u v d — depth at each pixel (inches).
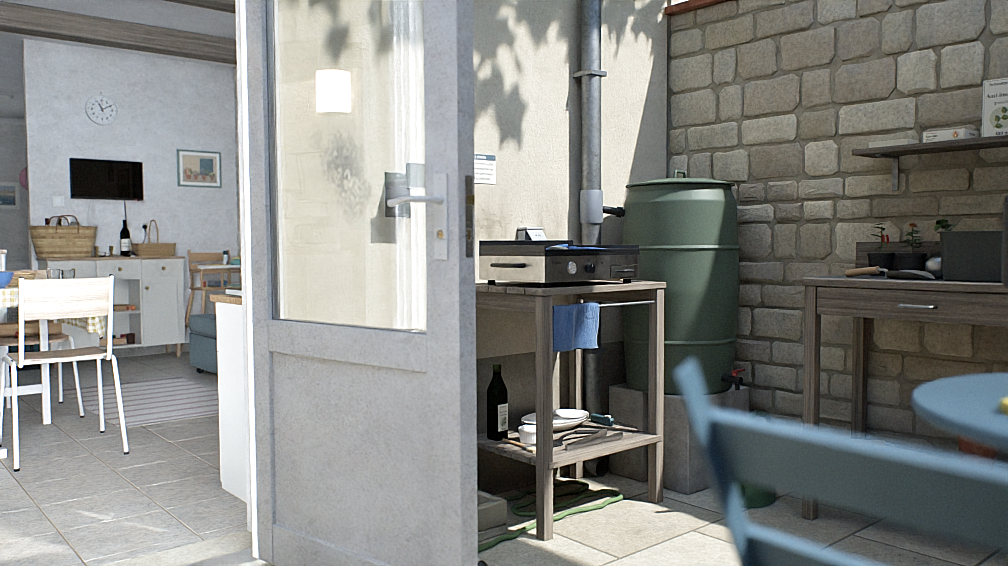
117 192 259.76
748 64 128.72
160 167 273.19
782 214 125.04
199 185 281.21
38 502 115.92
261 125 88.71
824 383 120.84
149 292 257.82
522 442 109.34
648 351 121.16
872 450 21.93
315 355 84.31
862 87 114.78
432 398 73.42
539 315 98.71
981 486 19.87
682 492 118.15
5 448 140.69
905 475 21.46
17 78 303.82
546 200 123.26
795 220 123.72
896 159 111.08
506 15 116.82
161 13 219.80
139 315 258.02
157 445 148.63
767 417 119.04
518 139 119.15
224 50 245.30
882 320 113.94
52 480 126.93
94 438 154.26
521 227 118.79
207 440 152.23
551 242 116.37
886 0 111.73
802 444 23.74
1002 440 33.70
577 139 127.16
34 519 108.72
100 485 124.00
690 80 137.54
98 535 102.60
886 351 114.18
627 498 116.48
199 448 146.28
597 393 126.53
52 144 251.87
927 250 107.69
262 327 90.25
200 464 135.59
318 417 85.30
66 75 253.74
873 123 113.63
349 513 82.67
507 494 118.50
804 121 121.70
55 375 229.58
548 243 115.99
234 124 289.24
